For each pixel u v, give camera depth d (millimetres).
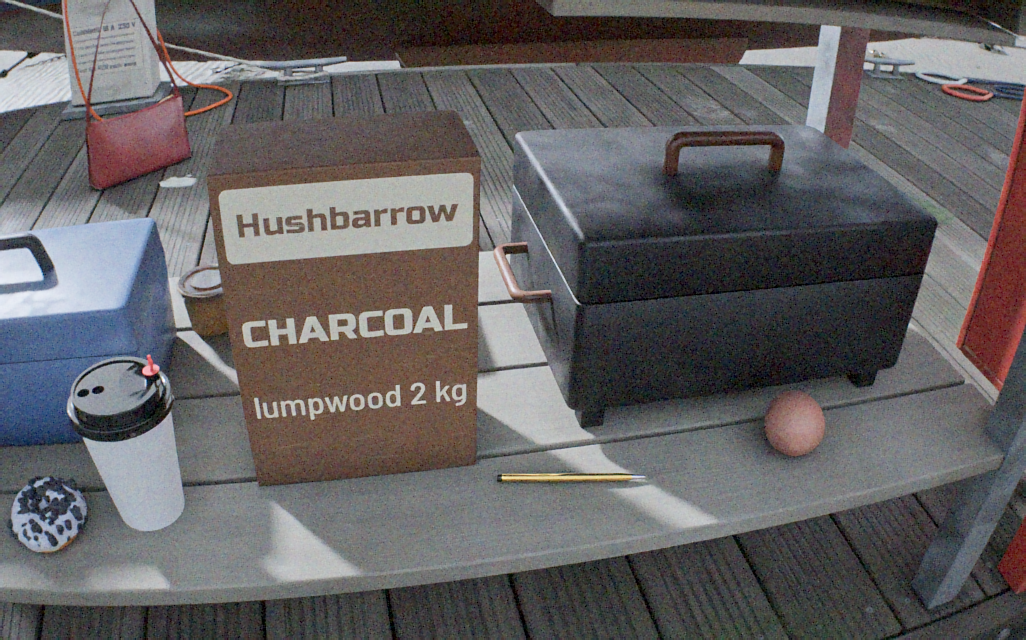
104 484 709
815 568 988
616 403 792
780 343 801
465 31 3608
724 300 757
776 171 849
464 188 622
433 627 905
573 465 772
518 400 852
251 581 633
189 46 3486
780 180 828
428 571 661
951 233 1851
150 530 667
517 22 3564
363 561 661
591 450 791
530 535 695
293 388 679
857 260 770
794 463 779
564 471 765
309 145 622
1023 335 752
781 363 816
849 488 748
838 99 1077
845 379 898
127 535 659
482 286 1042
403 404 712
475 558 671
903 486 757
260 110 2377
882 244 767
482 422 820
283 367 667
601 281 716
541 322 860
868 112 2624
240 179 578
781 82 2842
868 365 849
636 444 800
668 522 712
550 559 685
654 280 728
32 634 814
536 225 846
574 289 731
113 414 590
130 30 2278
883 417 841
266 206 593
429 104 2437
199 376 861
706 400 861
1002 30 586
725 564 998
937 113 2707
